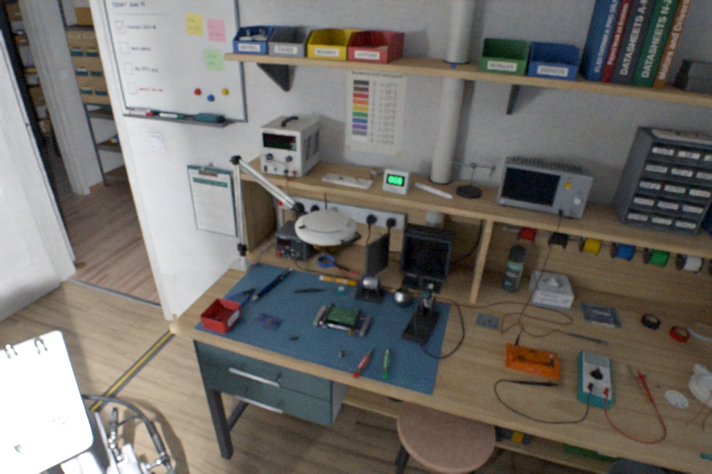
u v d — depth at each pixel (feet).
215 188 6.001
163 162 6.203
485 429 4.222
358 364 3.831
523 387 3.648
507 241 5.007
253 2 4.664
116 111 5.972
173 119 5.422
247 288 4.767
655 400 3.527
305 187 4.569
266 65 4.415
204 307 4.462
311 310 4.472
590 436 3.221
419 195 4.384
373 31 4.318
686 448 3.114
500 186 4.110
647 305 4.704
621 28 3.231
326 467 5.549
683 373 3.801
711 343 4.160
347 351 3.969
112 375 6.743
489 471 5.547
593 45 3.441
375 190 4.460
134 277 9.130
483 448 4.034
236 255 6.631
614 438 3.203
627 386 3.665
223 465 5.510
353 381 3.703
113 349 7.247
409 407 4.441
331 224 3.649
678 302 4.676
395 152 4.984
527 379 3.728
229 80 5.190
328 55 3.974
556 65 3.413
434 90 4.516
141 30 5.236
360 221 5.412
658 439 3.190
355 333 4.186
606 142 4.209
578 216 3.959
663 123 3.957
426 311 4.454
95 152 12.804
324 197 5.415
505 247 5.052
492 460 5.688
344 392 4.566
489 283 5.009
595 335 4.250
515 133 4.460
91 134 12.501
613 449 3.148
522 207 4.126
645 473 4.615
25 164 7.625
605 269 4.778
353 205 5.391
